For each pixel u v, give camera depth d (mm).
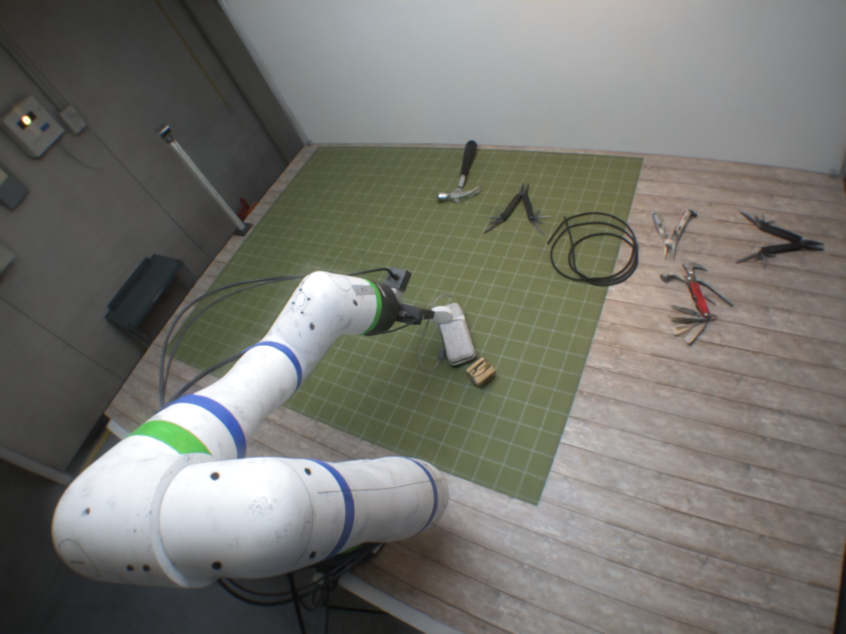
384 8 1259
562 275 1142
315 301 735
